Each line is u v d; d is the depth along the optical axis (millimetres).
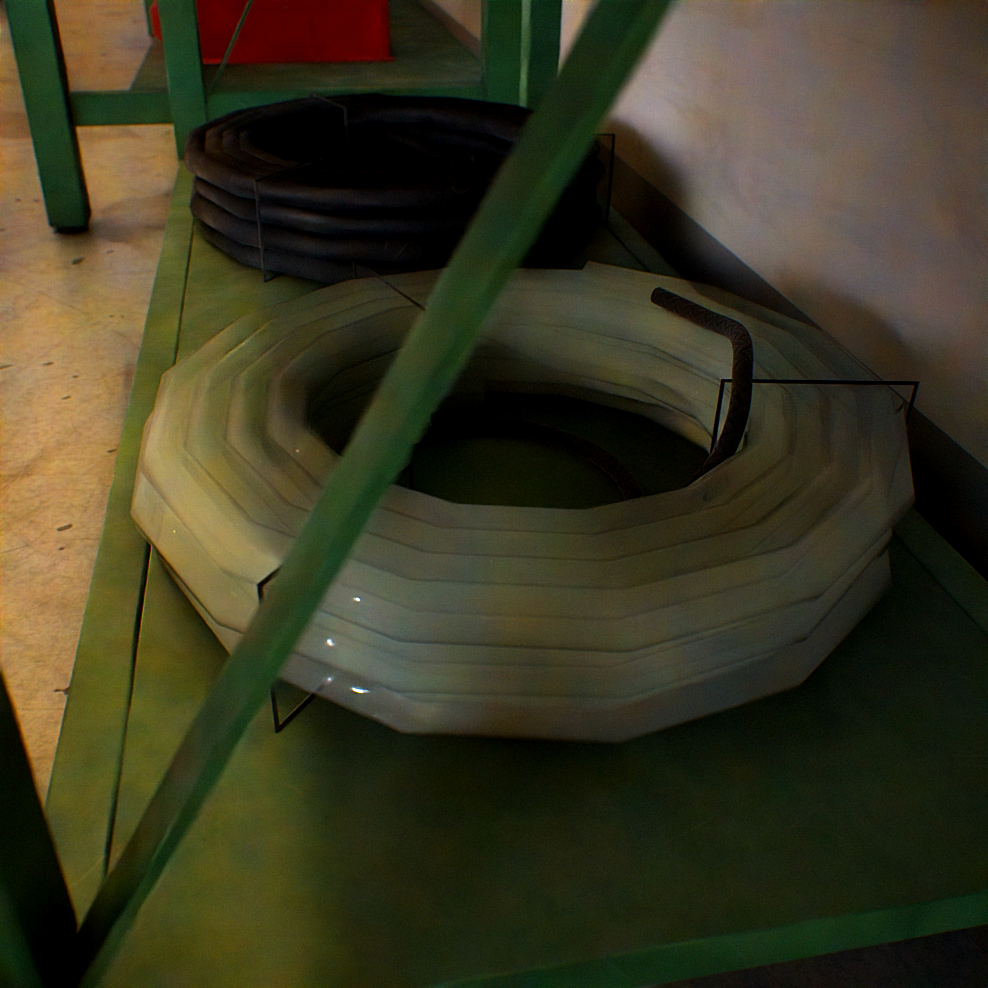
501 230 186
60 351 1100
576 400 713
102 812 402
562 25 1378
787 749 438
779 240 831
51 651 693
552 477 625
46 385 1031
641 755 434
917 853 394
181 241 979
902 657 490
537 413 695
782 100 805
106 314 1188
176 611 509
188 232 1002
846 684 474
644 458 646
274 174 864
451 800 412
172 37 1165
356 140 1111
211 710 243
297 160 1093
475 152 1118
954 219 612
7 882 231
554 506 597
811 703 463
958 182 605
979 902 383
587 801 413
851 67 705
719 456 546
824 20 734
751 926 365
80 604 737
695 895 376
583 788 418
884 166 678
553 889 377
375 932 361
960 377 620
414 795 413
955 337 621
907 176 654
